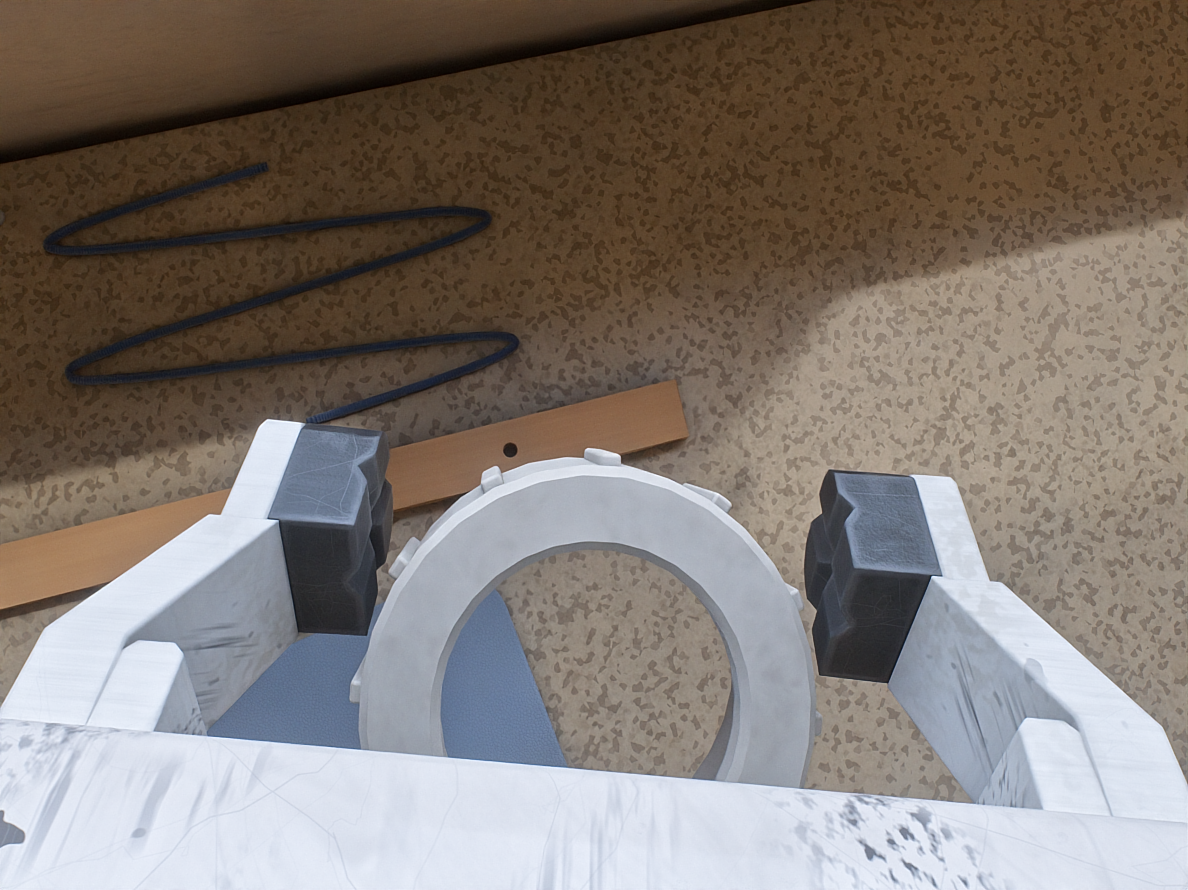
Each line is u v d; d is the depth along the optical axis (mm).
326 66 459
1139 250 480
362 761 77
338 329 451
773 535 451
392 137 464
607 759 434
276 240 454
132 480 436
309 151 460
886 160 478
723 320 463
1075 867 73
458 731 428
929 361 467
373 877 69
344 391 447
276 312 450
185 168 456
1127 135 488
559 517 108
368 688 106
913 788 441
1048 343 471
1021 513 460
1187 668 456
